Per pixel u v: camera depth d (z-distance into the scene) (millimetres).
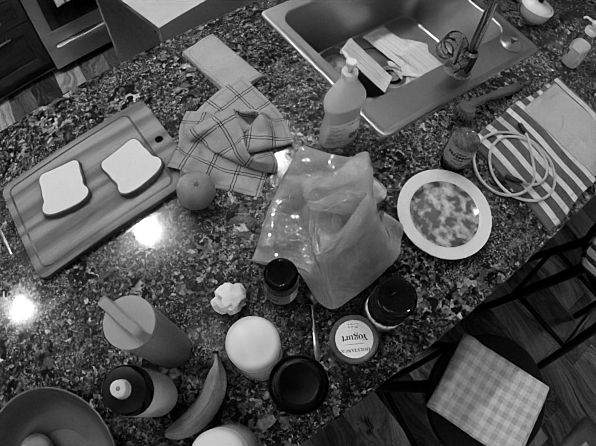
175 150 862
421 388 1068
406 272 801
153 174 837
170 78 980
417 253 817
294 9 1096
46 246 780
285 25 1063
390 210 853
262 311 762
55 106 942
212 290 775
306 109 951
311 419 688
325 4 1147
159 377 602
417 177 869
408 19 1386
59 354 712
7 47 1836
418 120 950
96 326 737
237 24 1064
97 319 743
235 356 549
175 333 622
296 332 749
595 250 1104
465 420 933
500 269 808
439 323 762
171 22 1153
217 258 800
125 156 853
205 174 803
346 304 772
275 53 1022
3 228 808
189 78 981
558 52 1086
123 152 857
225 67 984
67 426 653
